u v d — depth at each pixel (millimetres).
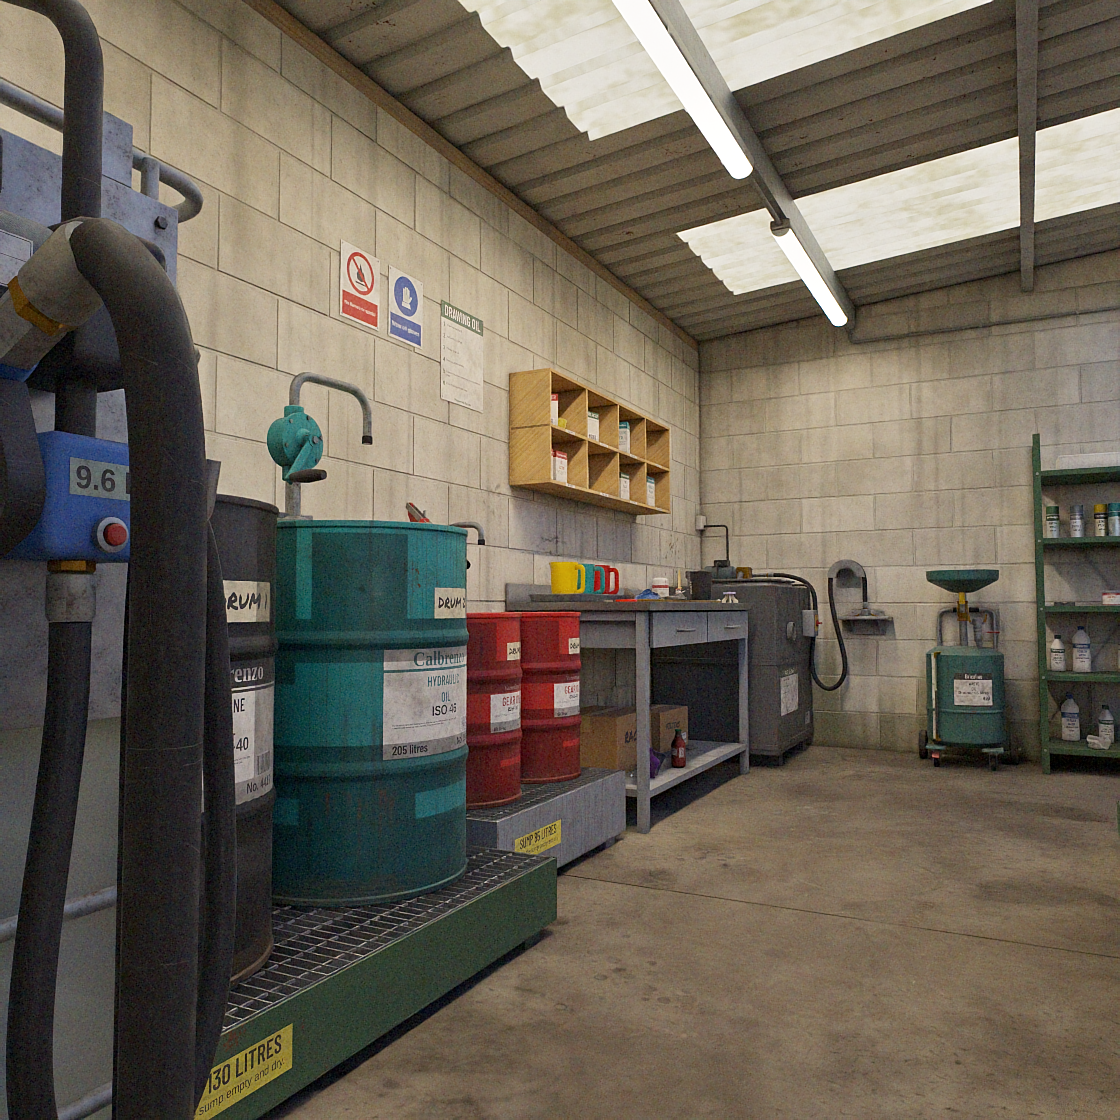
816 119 3597
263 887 1724
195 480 362
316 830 2057
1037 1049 1788
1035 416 5246
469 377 3608
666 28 2696
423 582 2171
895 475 5583
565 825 2989
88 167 687
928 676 5076
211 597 851
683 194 4113
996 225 4682
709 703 5084
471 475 3610
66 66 690
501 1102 1601
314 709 2072
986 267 5246
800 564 5826
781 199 4022
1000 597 5285
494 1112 1569
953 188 4285
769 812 3866
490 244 3786
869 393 5676
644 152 3731
